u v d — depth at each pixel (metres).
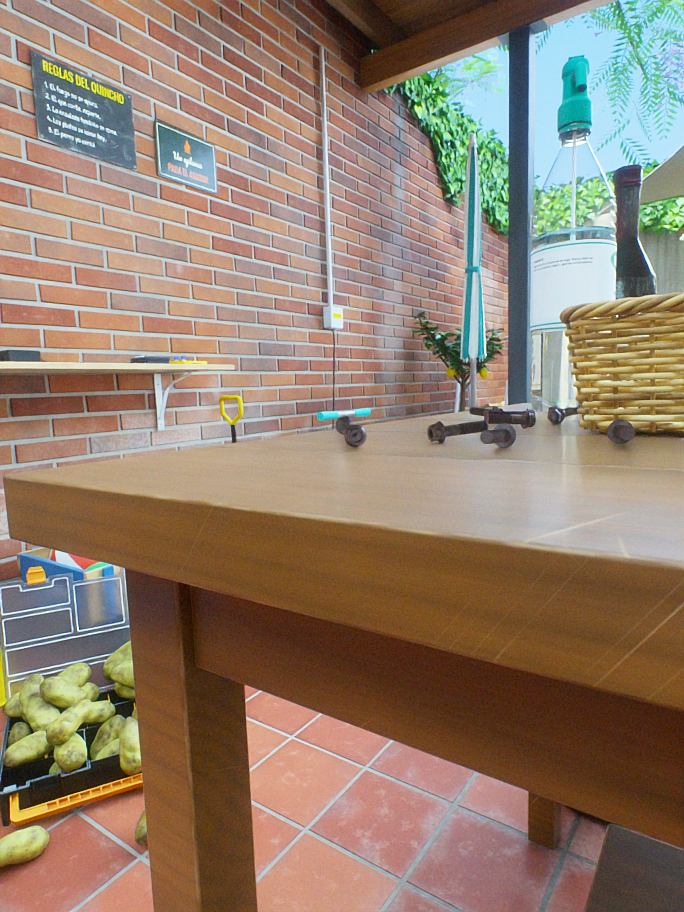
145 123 2.116
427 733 0.224
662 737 0.175
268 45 2.620
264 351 2.688
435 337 3.689
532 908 0.864
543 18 2.651
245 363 2.592
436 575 0.159
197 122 2.310
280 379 2.790
